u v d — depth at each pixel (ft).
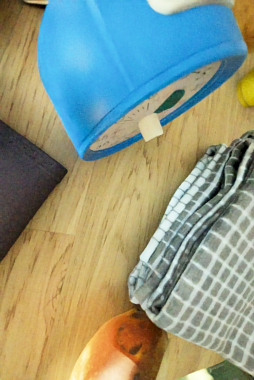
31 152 0.265
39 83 0.302
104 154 0.325
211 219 0.283
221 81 0.204
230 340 0.308
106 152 0.328
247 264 0.276
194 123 0.474
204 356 0.570
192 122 0.470
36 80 0.299
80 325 0.364
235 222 0.248
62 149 0.327
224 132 0.533
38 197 0.278
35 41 0.293
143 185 0.413
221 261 0.251
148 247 0.354
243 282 0.278
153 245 0.351
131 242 0.408
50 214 0.325
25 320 0.314
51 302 0.334
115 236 0.388
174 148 0.447
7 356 0.302
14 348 0.307
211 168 0.385
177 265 0.279
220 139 0.526
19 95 0.289
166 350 0.291
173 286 0.253
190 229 0.313
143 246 0.423
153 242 0.356
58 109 0.173
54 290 0.336
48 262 0.328
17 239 0.302
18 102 0.290
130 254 0.409
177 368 0.513
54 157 0.322
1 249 0.259
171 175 0.448
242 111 0.571
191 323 0.245
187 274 0.239
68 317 0.351
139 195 0.409
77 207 0.347
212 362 0.596
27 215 0.275
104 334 0.288
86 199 0.354
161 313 0.229
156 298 0.264
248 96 0.520
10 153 0.250
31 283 0.316
